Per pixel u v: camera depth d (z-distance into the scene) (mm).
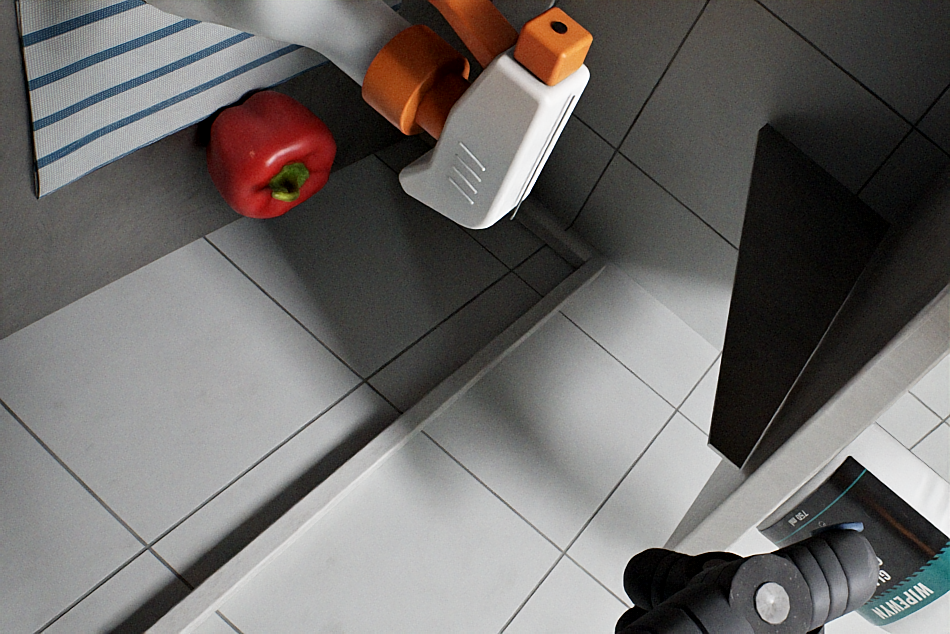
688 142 819
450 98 293
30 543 491
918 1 678
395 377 697
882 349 389
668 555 285
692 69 785
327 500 588
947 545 459
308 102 681
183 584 522
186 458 573
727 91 780
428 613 589
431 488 651
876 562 234
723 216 839
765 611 209
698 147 817
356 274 743
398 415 677
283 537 557
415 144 884
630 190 870
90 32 445
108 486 535
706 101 793
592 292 873
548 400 759
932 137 722
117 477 542
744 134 792
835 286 661
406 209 820
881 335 413
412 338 730
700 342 904
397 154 862
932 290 381
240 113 580
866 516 466
